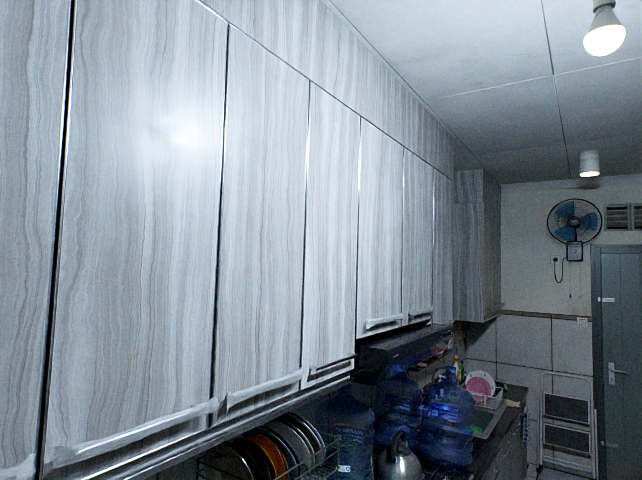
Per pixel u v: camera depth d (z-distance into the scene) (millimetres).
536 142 2908
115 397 787
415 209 2185
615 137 2764
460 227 3732
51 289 707
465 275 3678
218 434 1024
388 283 1875
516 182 4207
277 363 1196
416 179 2203
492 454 2393
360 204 1651
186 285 928
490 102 2245
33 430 672
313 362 1353
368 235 1708
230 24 1054
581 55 1744
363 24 1561
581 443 3742
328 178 1447
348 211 1566
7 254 645
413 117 2185
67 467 715
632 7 1430
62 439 709
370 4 1443
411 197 2137
